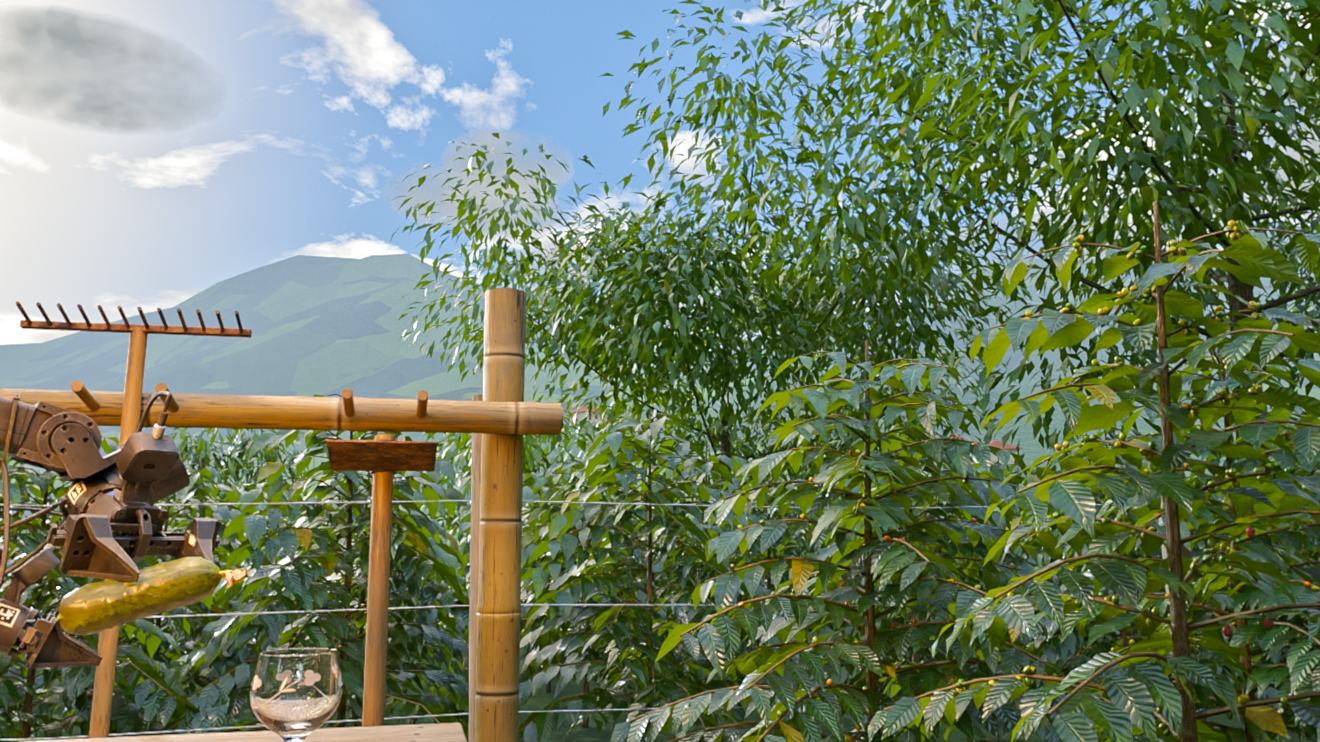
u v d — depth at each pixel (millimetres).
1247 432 1601
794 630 2849
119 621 1000
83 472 1102
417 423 1844
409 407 1844
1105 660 1597
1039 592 1530
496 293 1975
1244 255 1608
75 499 1116
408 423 1841
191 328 1763
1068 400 1668
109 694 1611
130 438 1076
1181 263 1729
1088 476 1728
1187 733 1721
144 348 1744
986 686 1877
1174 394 1936
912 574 2296
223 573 1041
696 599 2667
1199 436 1654
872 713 2638
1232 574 1789
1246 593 2806
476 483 2818
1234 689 1629
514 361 1962
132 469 1078
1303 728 2653
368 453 1711
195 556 1091
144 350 1744
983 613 1983
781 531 2661
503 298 1973
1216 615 3111
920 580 2525
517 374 1961
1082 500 1550
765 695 2270
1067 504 1552
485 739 1846
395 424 1837
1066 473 1644
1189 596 1655
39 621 1277
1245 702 1708
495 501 1912
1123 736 1415
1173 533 1775
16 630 1302
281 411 1791
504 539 1902
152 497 1154
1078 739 1402
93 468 1108
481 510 1925
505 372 1950
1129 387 2030
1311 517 1589
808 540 2810
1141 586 1597
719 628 2391
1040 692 1822
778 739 2191
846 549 2858
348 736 1503
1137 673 1536
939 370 2547
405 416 1838
